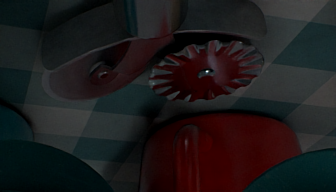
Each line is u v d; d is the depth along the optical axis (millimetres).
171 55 227
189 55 228
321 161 89
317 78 279
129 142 338
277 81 280
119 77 254
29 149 89
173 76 240
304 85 285
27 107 295
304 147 354
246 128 296
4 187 88
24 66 261
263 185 91
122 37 206
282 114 312
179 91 252
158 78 241
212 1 214
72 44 213
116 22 209
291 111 310
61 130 321
